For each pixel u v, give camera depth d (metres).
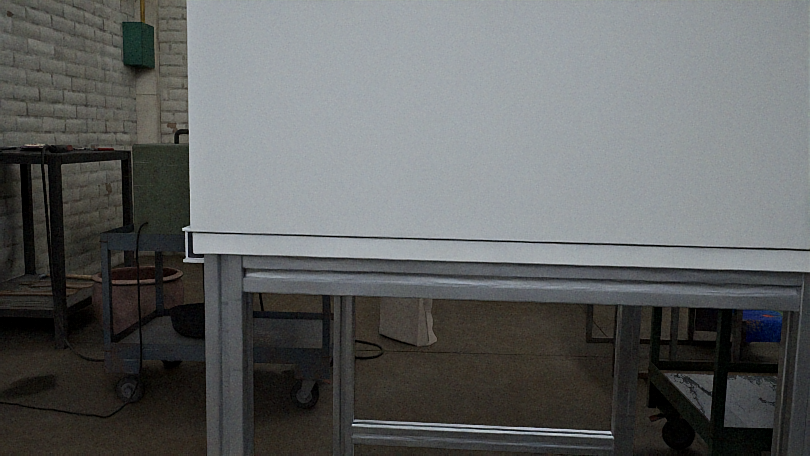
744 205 0.840
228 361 0.936
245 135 0.872
